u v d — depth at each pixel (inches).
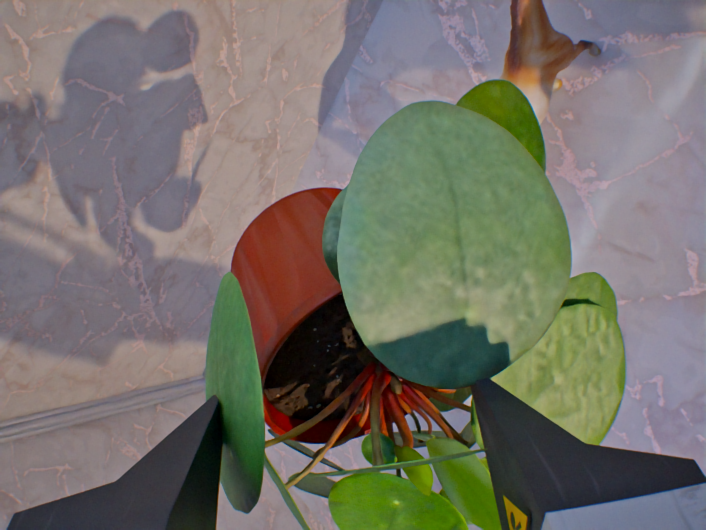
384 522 8.09
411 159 5.40
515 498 4.45
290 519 28.00
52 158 17.75
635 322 18.19
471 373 5.79
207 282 28.11
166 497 4.26
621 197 18.18
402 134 5.43
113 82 17.60
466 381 5.79
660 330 17.65
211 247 26.63
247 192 25.93
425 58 22.63
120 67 17.43
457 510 7.45
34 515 4.03
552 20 19.05
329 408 6.82
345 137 25.68
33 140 16.82
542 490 3.95
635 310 18.16
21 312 20.77
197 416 5.60
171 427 29.53
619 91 17.83
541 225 5.73
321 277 7.52
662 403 17.71
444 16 21.86
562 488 3.93
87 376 26.02
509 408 5.18
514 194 5.65
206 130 21.84
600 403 6.80
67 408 26.13
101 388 27.35
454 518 7.53
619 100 17.87
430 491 7.07
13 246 18.71
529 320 5.83
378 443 6.33
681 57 16.35
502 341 5.80
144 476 4.57
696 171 16.49
